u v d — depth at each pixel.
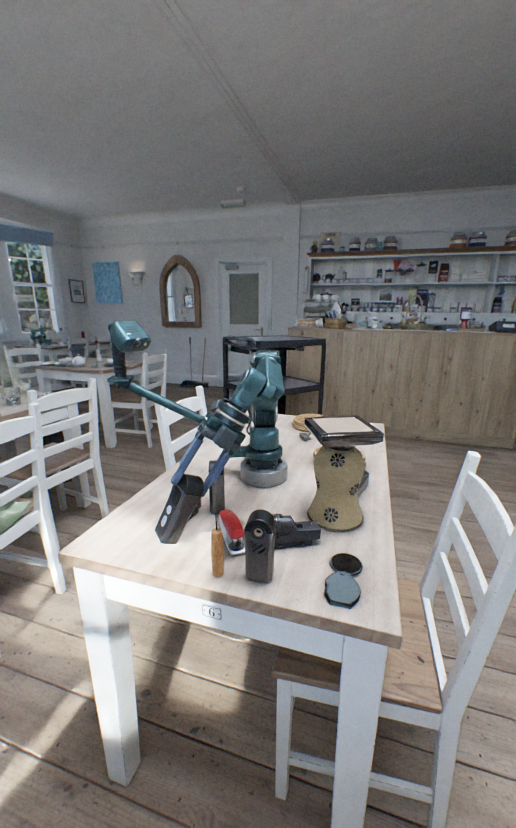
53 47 2.136
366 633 0.580
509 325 3.216
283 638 0.664
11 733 1.070
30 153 3.578
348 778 0.703
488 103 2.636
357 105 2.684
